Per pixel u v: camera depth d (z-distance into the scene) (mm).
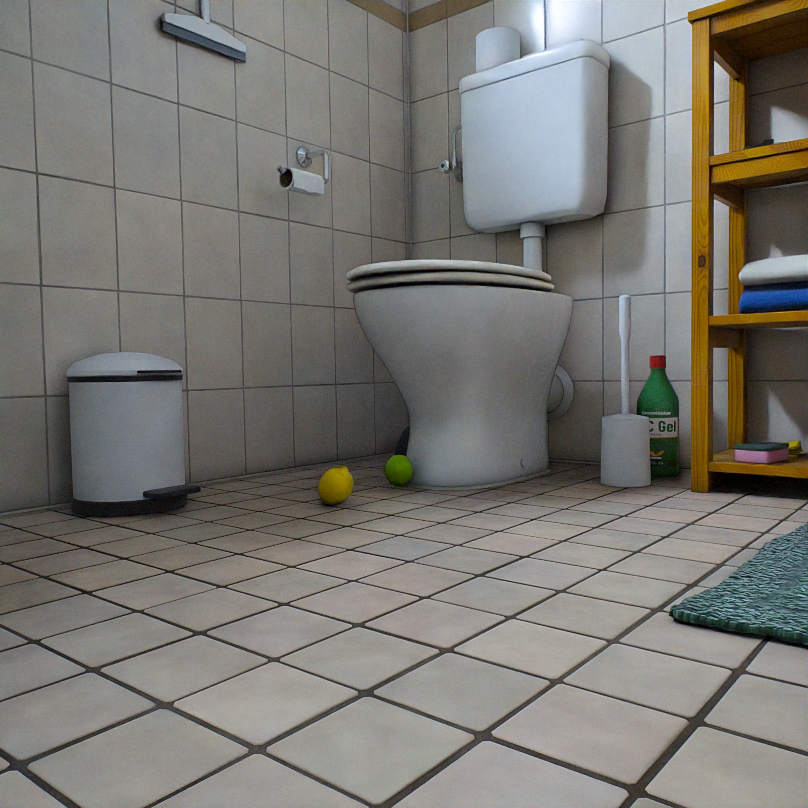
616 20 1754
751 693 555
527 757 470
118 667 624
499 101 1815
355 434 2008
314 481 1635
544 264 1906
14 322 1317
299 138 1833
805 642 638
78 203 1403
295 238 1828
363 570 911
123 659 644
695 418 1408
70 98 1388
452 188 2076
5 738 506
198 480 1622
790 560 871
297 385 1844
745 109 1549
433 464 1508
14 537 1126
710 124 1373
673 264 1697
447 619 728
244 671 613
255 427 1742
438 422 1514
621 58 1751
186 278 1589
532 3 1891
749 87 1577
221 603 790
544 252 1904
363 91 2009
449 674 598
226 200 1666
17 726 523
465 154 1888
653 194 1718
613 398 1804
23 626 730
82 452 1278
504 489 1486
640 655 630
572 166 1703
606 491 1443
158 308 1538
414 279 1361
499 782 442
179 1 1564
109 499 1268
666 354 1717
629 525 1137
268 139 1757
